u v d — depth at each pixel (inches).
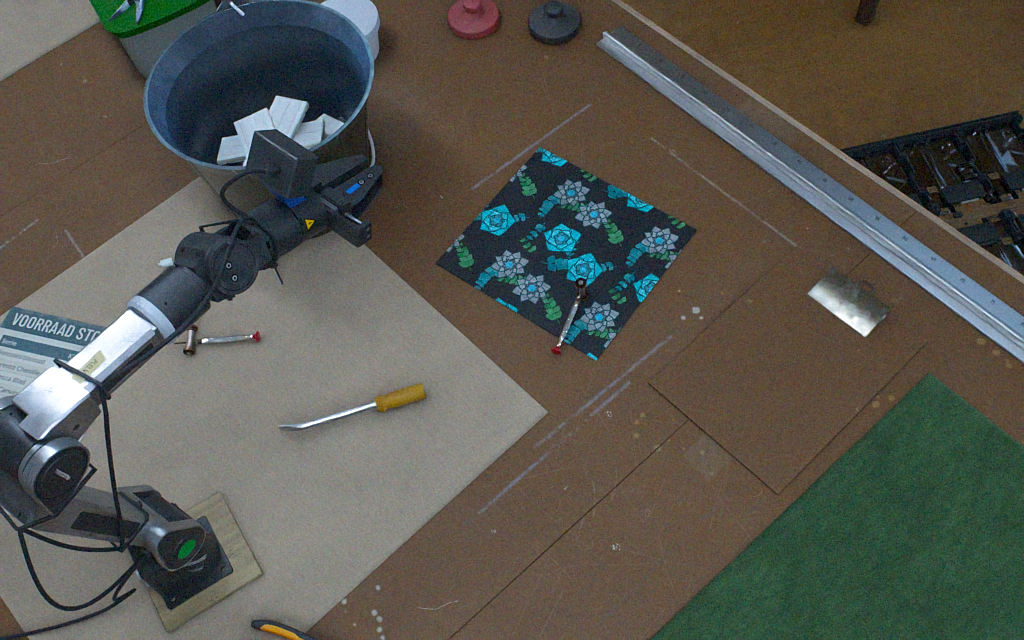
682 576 49.81
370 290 59.48
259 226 41.51
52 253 62.47
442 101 66.70
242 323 58.91
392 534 51.83
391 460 53.92
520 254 60.01
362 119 56.78
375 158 64.61
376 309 58.79
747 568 49.67
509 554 50.95
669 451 53.18
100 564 52.06
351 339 57.87
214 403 56.36
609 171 62.84
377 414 55.35
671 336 56.65
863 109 109.52
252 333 58.52
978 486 50.99
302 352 57.65
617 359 56.14
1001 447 51.95
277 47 61.19
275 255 42.19
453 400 55.48
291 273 60.46
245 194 56.15
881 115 108.94
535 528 51.54
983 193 95.89
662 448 53.29
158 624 50.28
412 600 50.09
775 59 114.03
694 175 62.24
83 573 51.87
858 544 49.91
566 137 64.45
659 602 49.24
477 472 53.25
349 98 62.05
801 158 62.11
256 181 54.62
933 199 96.41
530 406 54.98
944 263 57.65
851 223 59.45
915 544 49.72
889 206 60.12
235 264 40.47
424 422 54.92
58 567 52.12
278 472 54.00
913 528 50.13
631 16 69.51
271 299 59.62
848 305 56.33
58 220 63.76
